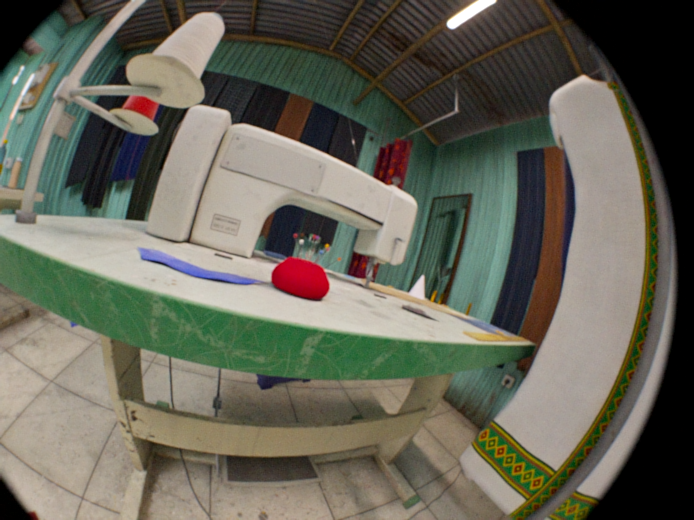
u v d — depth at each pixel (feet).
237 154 1.006
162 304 0.327
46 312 2.098
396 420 1.732
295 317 0.451
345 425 1.508
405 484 1.663
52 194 2.762
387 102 5.563
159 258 0.530
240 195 1.069
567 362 0.531
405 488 1.596
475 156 4.656
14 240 0.166
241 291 0.518
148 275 0.383
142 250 0.546
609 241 0.373
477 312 4.138
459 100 4.084
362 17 2.890
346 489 1.701
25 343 1.217
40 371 1.155
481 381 3.477
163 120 3.621
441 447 2.517
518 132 3.054
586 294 0.507
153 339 0.331
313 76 4.734
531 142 2.751
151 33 2.455
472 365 0.705
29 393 0.775
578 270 0.569
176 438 1.095
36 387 0.930
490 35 1.498
